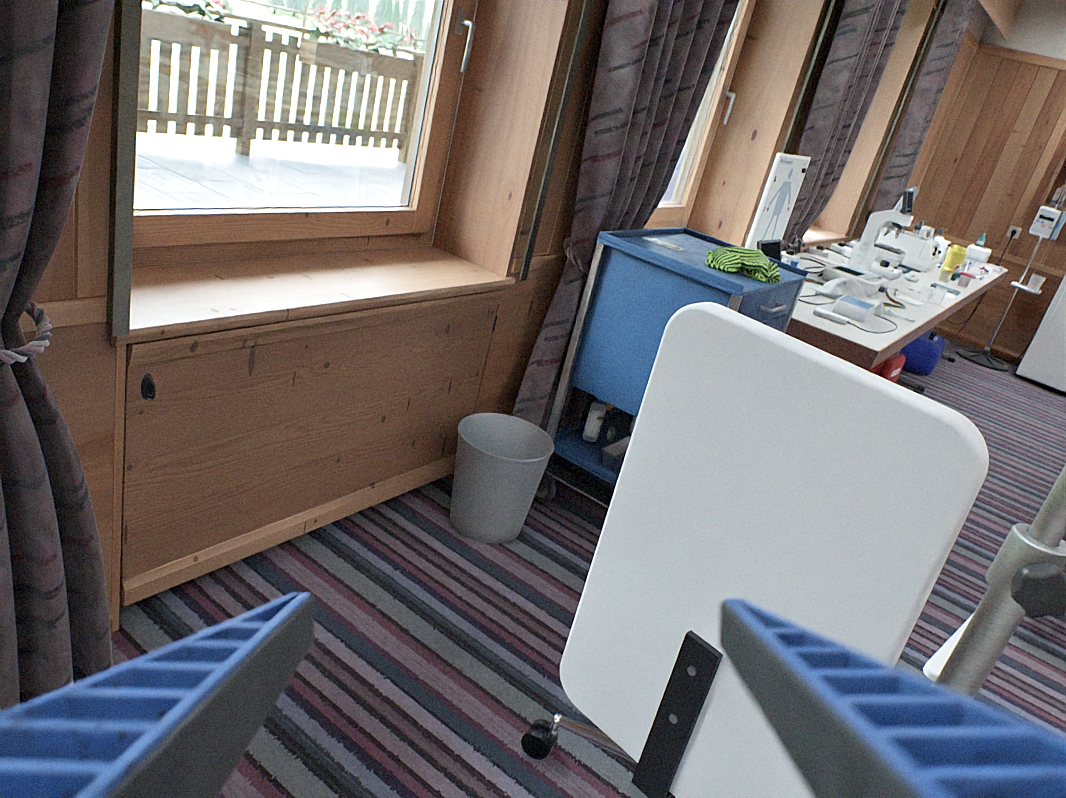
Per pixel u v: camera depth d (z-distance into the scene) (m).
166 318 1.550
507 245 2.361
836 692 0.127
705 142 3.722
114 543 1.660
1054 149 6.022
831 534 1.007
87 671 1.589
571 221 2.552
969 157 6.355
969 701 0.115
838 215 5.315
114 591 1.712
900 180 5.195
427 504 2.524
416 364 2.226
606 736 1.638
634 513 1.232
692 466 1.139
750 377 1.047
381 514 2.414
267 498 1.974
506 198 2.328
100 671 1.560
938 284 4.138
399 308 2.047
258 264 1.968
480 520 2.366
